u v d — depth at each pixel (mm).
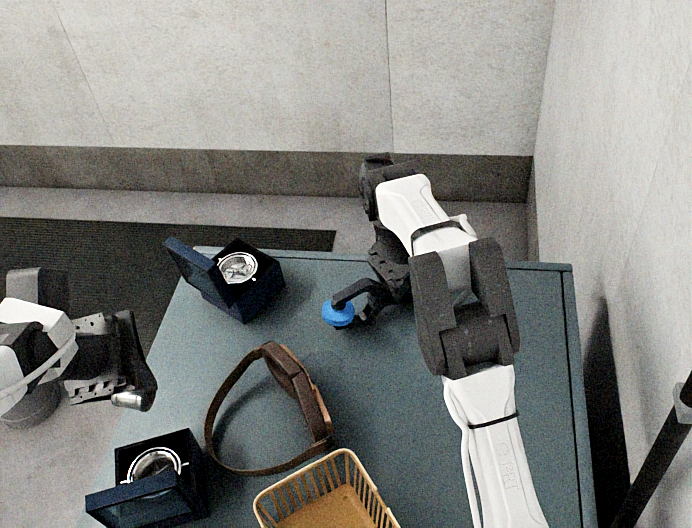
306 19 2217
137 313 2449
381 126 2495
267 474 894
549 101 2078
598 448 1130
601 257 1183
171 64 2427
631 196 991
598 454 1128
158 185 2896
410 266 651
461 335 651
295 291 1131
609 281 1110
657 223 851
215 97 2507
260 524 781
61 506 1970
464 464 655
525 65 2225
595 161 1283
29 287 704
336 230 2660
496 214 2642
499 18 2117
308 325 1079
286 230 2681
